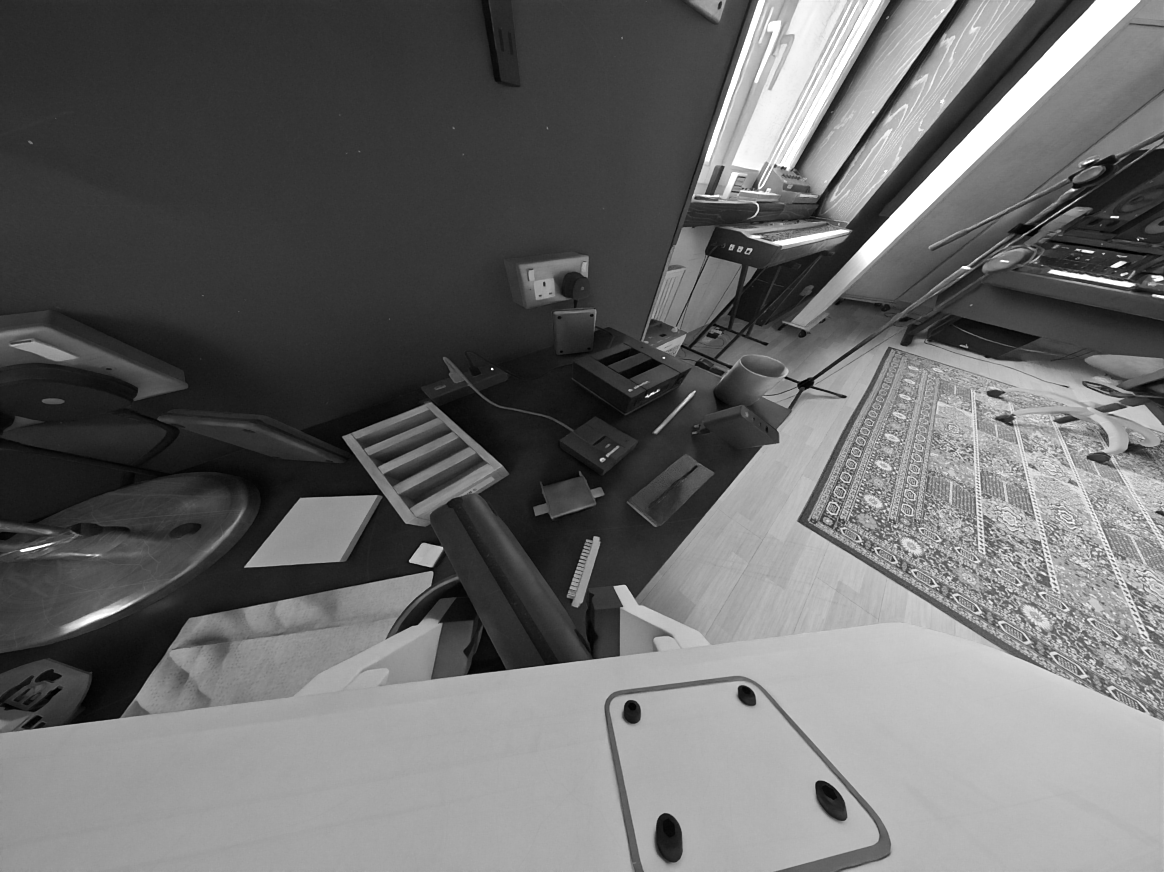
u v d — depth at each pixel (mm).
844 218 1589
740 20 356
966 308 1958
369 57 203
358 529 248
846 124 1344
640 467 336
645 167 426
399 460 275
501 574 75
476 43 230
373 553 241
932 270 2548
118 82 157
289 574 224
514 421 375
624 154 388
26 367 180
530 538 262
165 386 234
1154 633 821
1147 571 967
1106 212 1587
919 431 1445
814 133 1427
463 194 301
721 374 1688
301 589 218
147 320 225
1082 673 733
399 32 203
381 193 259
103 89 156
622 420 395
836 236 1433
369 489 284
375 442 311
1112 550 1018
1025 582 901
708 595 796
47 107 150
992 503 1132
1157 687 725
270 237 235
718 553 888
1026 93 1069
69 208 173
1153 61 1481
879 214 1946
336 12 182
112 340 216
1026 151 1826
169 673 174
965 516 1073
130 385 218
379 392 414
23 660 178
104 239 188
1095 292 1450
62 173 165
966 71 1100
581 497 272
